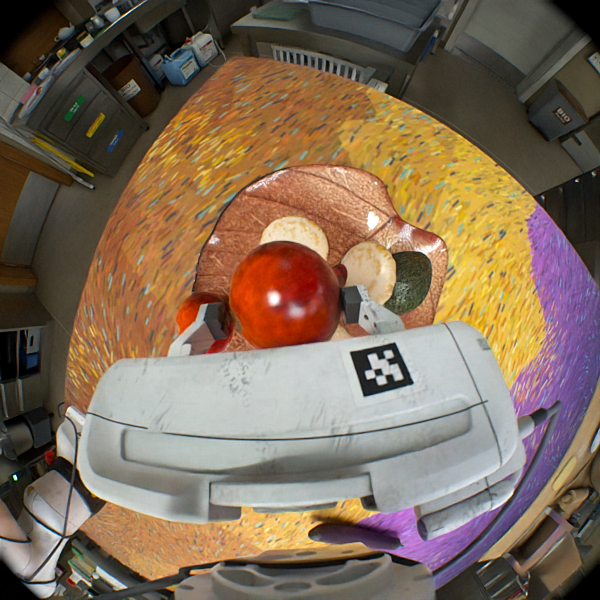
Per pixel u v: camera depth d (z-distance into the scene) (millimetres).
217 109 315
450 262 310
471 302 310
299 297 118
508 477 311
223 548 326
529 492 309
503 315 309
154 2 377
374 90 308
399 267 239
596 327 300
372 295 241
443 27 795
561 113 737
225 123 315
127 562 341
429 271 249
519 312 308
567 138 996
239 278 131
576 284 302
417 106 1193
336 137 311
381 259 238
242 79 313
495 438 59
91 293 323
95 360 325
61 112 516
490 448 57
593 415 312
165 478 59
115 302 322
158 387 89
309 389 86
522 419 71
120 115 923
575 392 304
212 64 1219
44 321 1149
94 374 325
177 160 317
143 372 95
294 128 313
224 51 1215
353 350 97
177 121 316
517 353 309
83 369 326
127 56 729
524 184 1179
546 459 307
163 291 320
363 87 309
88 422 69
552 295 305
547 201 794
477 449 58
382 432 73
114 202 1246
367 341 100
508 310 309
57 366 1278
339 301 136
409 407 76
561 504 316
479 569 877
